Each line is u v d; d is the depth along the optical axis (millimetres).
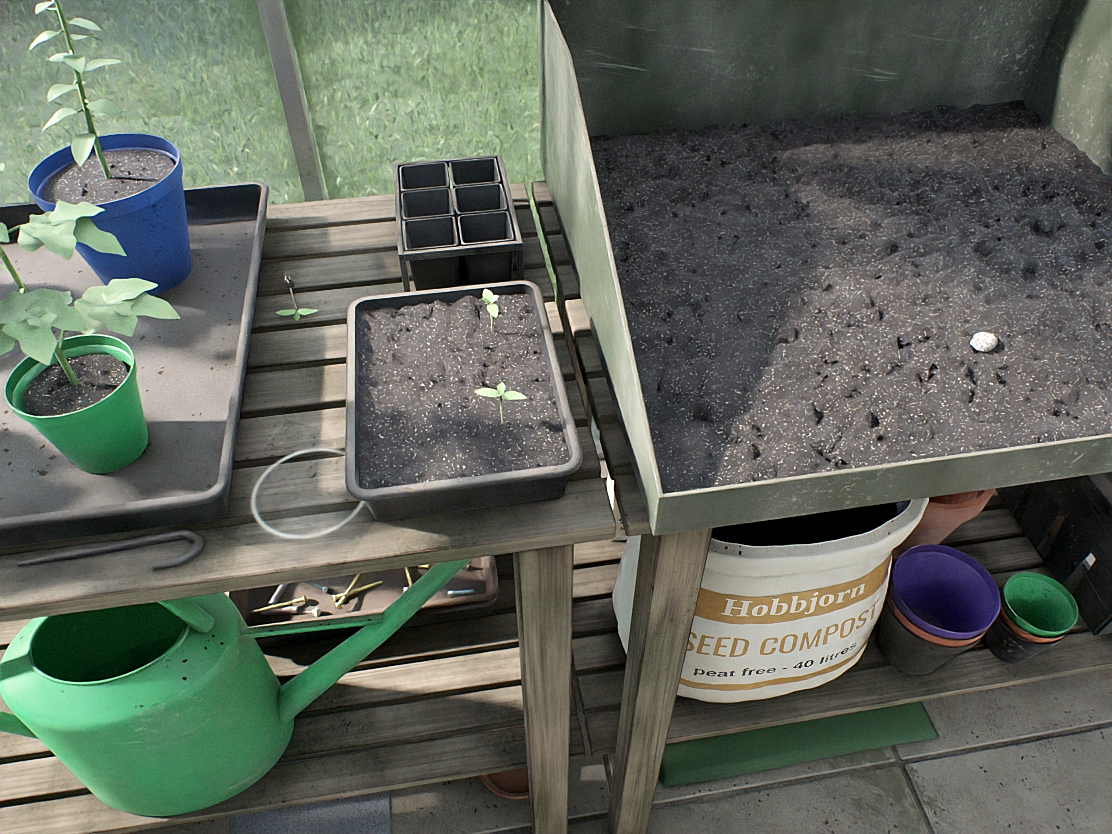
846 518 1069
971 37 963
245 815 1238
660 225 849
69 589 585
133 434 646
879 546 876
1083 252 818
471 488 602
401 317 728
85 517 582
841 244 827
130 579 590
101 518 597
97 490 642
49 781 1031
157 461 663
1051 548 1223
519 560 652
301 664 1141
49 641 952
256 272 779
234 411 650
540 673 789
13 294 523
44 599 579
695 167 919
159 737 875
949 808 1243
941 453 628
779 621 952
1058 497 1184
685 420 655
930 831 1227
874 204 880
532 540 619
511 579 1235
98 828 993
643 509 632
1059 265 794
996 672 1127
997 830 1221
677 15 891
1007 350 708
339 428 692
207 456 666
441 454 616
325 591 1187
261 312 799
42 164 763
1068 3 941
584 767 1291
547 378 675
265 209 854
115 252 525
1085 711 1348
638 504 636
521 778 1274
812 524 1071
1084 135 942
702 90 957
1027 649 1087
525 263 852
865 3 915
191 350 755
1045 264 798
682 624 767
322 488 648
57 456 667
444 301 744
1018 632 1070
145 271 784
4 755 1054
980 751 1303
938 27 948
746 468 618
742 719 1084
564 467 596
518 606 731
